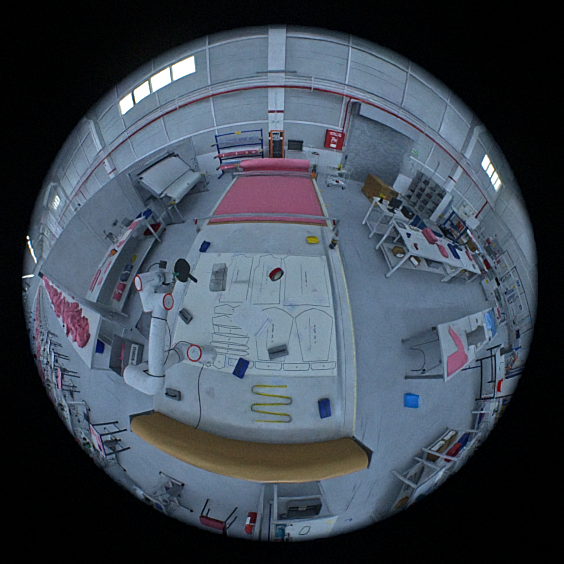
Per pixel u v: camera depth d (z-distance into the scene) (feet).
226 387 2.714
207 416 2.274
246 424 2.275
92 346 2.586
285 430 2.227
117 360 3.864
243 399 2.598
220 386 2.712
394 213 7.002
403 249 7.376
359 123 8.393
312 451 1.664
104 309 5.081
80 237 2.760
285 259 4.514
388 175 13.364
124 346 4.215
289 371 2.969
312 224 5.421
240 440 2.024
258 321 3.538
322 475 0.983
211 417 2.275
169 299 1.775
